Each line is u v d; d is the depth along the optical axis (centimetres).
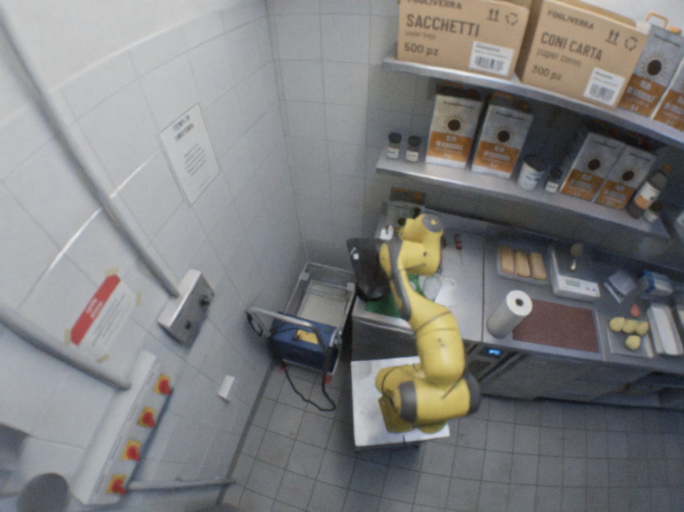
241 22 90.5
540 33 64.2
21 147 36.9
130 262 71.5
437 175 111.7
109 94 53.1
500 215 151.1
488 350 129.7
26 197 40.1
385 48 105.3
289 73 123.2
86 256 56.9
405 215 140.5
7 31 26.6
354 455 165.1
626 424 157.8
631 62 59.0
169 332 90.3
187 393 105.4
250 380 166.7
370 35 102.7
